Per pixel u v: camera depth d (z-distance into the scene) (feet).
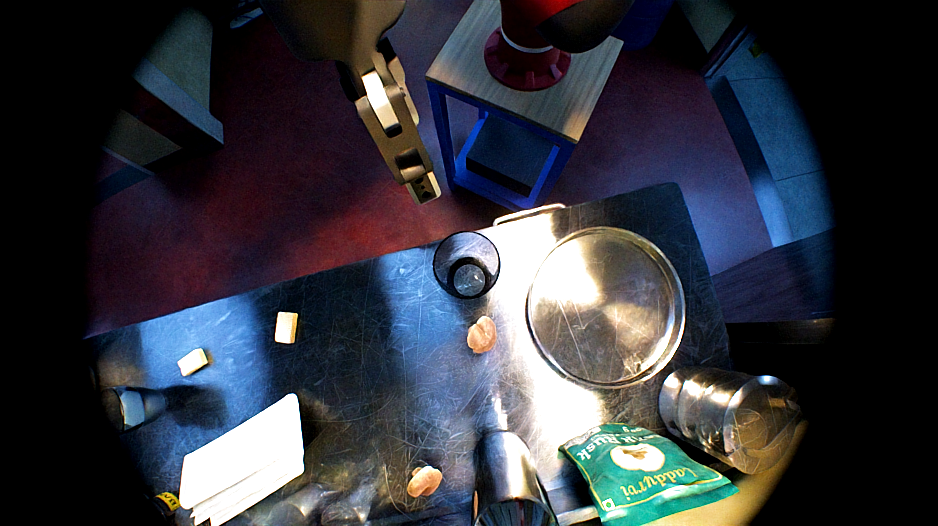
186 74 4.457
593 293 1.758
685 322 1.708
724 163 4.660
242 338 1.837
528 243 1.823
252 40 5.534
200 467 1.548
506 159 3.982
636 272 1.761
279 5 0.471
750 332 1.759
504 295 1.788
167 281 4.904
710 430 1.222
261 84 5.348
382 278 1.841
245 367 1.811
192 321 1.872
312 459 1.713
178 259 4.947
